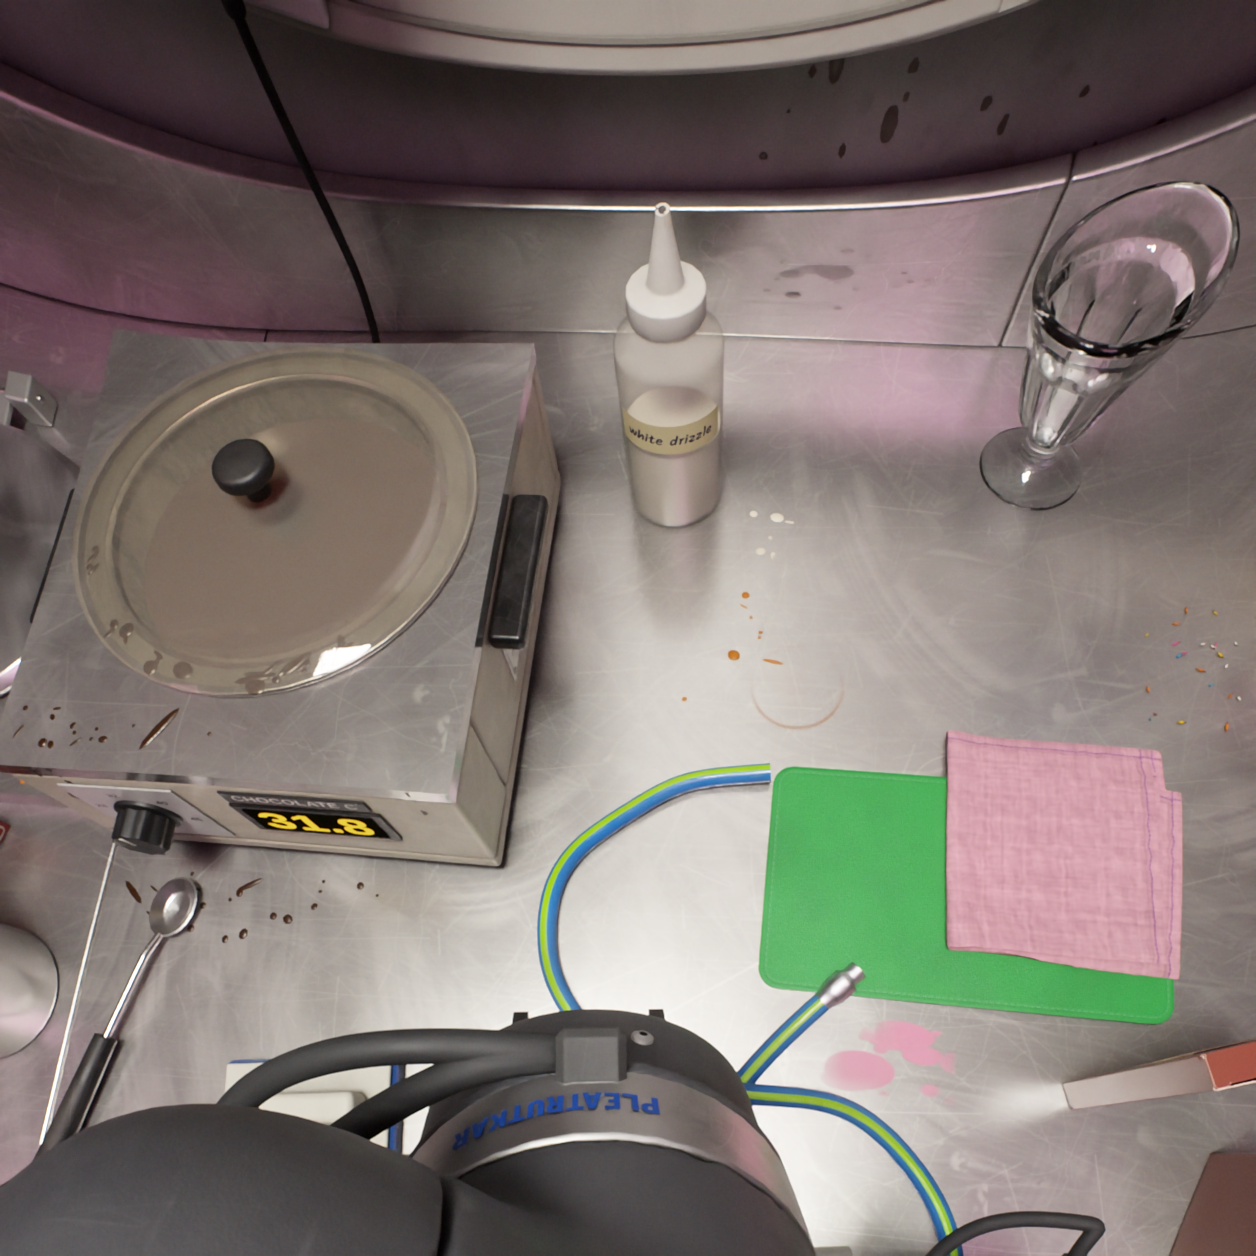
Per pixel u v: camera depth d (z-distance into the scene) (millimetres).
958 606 608
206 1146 85
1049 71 546
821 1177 521
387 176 614
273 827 530
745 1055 541
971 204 574
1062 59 543
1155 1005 528
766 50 499
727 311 659
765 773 571
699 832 580
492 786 531
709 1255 114
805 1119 530
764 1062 528
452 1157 140
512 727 565
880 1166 520
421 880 585
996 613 604
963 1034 535
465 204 605
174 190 638
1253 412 630
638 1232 114
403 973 570
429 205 608
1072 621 599
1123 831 551
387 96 580
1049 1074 526
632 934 566
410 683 469
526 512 510
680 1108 145
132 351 545
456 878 584
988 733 583
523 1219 105
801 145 568
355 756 461
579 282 648
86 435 676
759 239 602
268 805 499
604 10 495
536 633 607
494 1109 146
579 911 572
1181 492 619
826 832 570
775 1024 545
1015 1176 513
